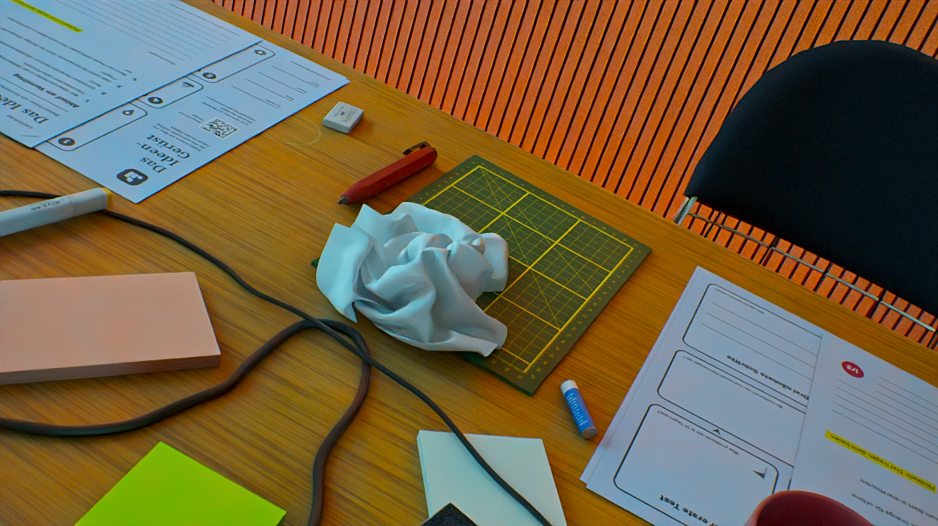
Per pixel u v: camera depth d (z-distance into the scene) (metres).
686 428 0.624
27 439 0.474
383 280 0.599
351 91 0.879
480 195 0.787
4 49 0.768
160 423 0.507
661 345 0.691
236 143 0.751
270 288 0.623
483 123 2.044
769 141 1.065
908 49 1.020
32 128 0.689
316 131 0.803
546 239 0.760
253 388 0.547
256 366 0.562
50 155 0.670
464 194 0.781
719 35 1.753
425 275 0.597
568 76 1.916
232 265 0.631
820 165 1.066
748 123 1.058
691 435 0.620
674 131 1.872
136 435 0.496
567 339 0.663
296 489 0.498
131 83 0.779
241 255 0.642
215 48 0.870
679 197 1.928
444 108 2.068
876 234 1.068
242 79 0.839
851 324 0.793
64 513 0.446
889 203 1.055
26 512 0.441
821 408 0.681
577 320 0.684
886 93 1.026
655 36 1.805
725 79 1.785
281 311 0.608
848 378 0.722
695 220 1.935
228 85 0.823
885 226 1.063
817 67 1.033
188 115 0.765
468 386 0.600
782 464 0.621
